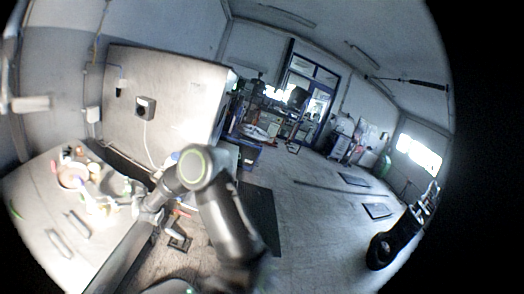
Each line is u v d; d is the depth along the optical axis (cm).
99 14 56.1
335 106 376.5
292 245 100.3
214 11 251.2
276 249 95.8
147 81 79.5
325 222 132.6
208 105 76.6
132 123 89.7
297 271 66.4
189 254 79.5
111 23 70.8
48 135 44.1
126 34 91.3
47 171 29.8
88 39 58.4
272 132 347.7
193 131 82.1
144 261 58.6
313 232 116.9
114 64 75.2
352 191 216.5
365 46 186.5
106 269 17.3
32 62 21.6
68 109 60.2
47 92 39.3
